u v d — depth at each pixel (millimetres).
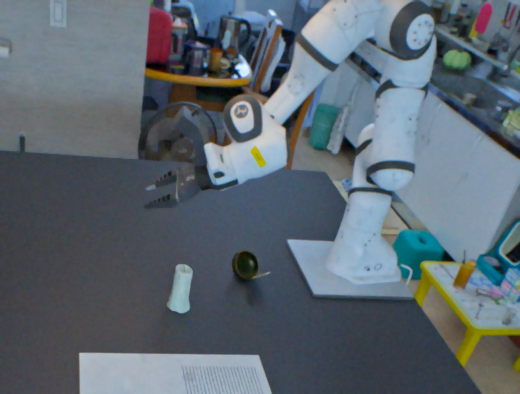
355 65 4812
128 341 1517
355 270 1812
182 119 1368
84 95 3059
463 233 3552
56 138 3172
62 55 2932
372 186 1727
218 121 5202
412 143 1585
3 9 2781
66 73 2984
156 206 1464
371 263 1818
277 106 1513
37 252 1769
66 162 2243
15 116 3076
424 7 1353
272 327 1632
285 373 1497
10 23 2819
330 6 1369
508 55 4084
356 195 1728
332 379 1501
